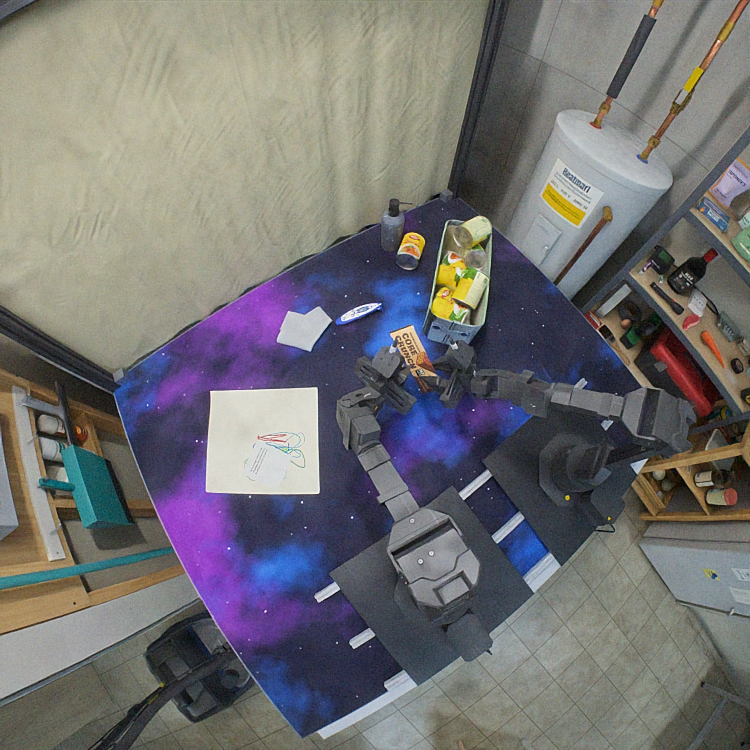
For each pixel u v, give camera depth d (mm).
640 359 1190
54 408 729
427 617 552
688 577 1040
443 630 631
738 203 690
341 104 668
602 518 694
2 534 357
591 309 1338
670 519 1191
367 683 602
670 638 1116
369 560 709
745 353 854
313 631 656
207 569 704
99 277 627
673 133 754
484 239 997
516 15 892
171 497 772
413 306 1007
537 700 1063
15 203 377
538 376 923
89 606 499
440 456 834
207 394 889
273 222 870
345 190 933
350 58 564
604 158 723
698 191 622
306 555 732
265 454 827
